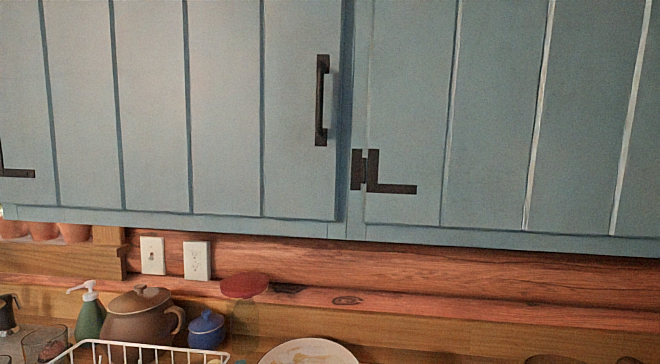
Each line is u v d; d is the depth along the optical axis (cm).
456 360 73.8
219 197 44.3
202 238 83.7
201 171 44.0
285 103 41.5
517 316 76.5
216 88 42.2
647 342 71.1
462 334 75.3
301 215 43.4
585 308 76.2
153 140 44.1
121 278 83.3
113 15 42.7
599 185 38.9
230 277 75.0
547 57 37.6
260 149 42.8
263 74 41.7
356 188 44.1
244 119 42.4
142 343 65.8
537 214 40.2
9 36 44.2
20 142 46.3
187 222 47.6
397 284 78.9
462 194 40.8
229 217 46.8
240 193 43.9
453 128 39.8
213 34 41.3
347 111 42.9
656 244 41.1
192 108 42.9
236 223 46.8
